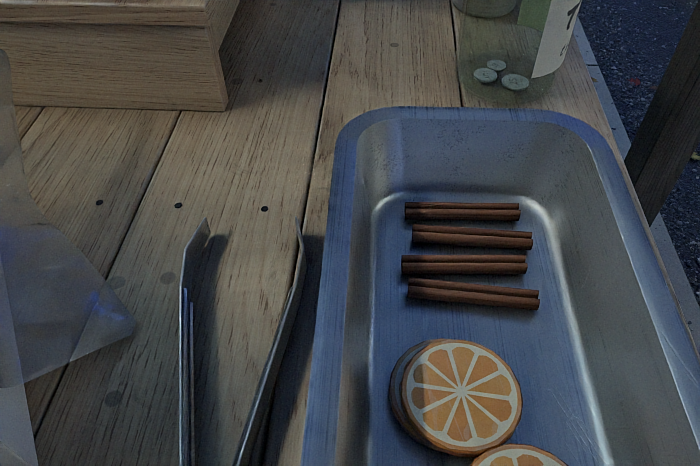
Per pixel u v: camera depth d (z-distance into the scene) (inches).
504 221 15.61
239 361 12.81
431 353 12.17
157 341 13.18
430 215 15.25
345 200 12.68
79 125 18.77
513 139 14.96
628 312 11.28
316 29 22.94
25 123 18.86
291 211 16.00
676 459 9.36
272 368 12.01
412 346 12.98
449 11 23.89
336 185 13.01
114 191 16.61
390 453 11.34
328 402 9.45
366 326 13.13
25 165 17.43
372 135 14.71
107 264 14.77
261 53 21.73
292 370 12.65
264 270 14.57
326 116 18.99
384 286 14.14
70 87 18.78
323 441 9.00
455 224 15.54
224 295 14.05
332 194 12.81
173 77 18.23
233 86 20.23
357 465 10.71
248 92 19.97
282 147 17.91
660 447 9.79
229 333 13.31
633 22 96.62
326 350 10.11
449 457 11.28
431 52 21.68
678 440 9.37
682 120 49.13
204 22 16.49
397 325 13.37
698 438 8.99
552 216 15.40
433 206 15.38
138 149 17.90
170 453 11.42
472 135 14.94
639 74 85.71
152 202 16.29
